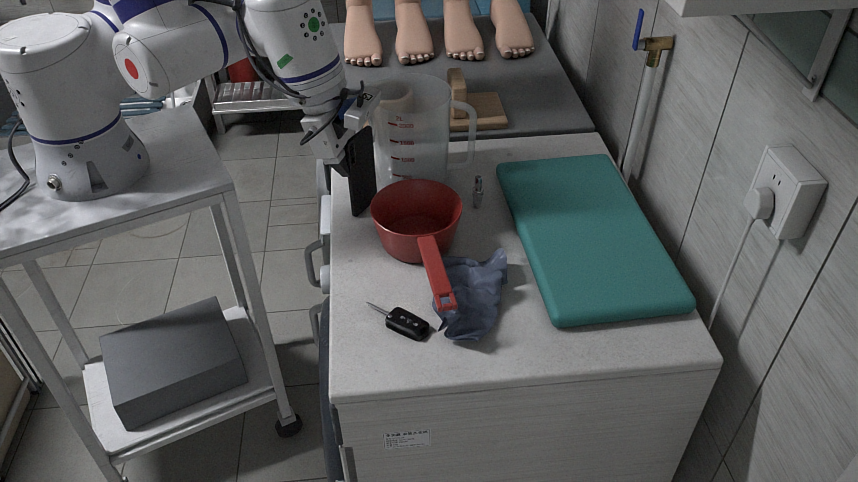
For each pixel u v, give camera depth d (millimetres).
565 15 1758
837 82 755
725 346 1052
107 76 1152
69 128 1146
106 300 2204
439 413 941
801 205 800
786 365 894
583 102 1664
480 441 999
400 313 980
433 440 984
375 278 1058
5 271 2317
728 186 1007
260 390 1659
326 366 1199
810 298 833
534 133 1391
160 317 1713
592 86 1587
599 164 1236
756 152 926
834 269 784
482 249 1107
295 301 2190
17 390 1849
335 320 992
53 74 1084
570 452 1046
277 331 2093
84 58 1112
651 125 1268
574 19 1685
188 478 1720
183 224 2498
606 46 1474
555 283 1003
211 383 1616
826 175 786
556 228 1099
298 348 2041
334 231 1146
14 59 1057
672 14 1147
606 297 980
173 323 1696
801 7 613
